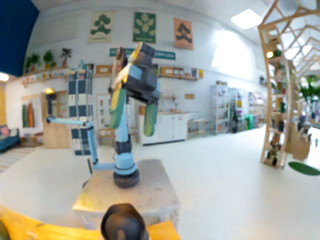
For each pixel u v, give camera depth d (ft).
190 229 2.706
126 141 1.934
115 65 1.308
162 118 10.778
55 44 7.933
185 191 4.698
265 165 5.589
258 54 17.786
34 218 1.599
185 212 3.485
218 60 14.383
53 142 8.358
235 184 4.636
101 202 1.380
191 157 8.211
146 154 8.939
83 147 3.998
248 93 17.233
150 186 1.883
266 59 5.155
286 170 4.313
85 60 9.503
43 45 7.323
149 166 2.602
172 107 12.978
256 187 3.994
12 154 4.964
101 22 9.216
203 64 13.659
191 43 12.738
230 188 4.435
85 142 4.161
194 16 12.516
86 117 4.078
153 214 1.366
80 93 3.902
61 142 8.665
